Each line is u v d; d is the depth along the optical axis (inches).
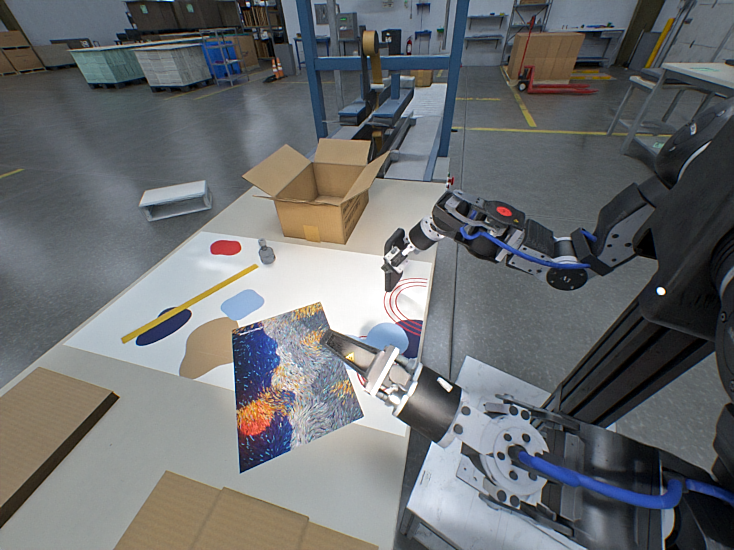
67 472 17.75
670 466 9.44
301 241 35.33
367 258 32.38
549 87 237.83
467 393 10.41
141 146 162.33
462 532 23.91
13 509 16.26
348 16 338.73
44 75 435.89
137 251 86.71
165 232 94.12
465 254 80.29
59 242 91.84
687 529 8.44
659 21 281.92
